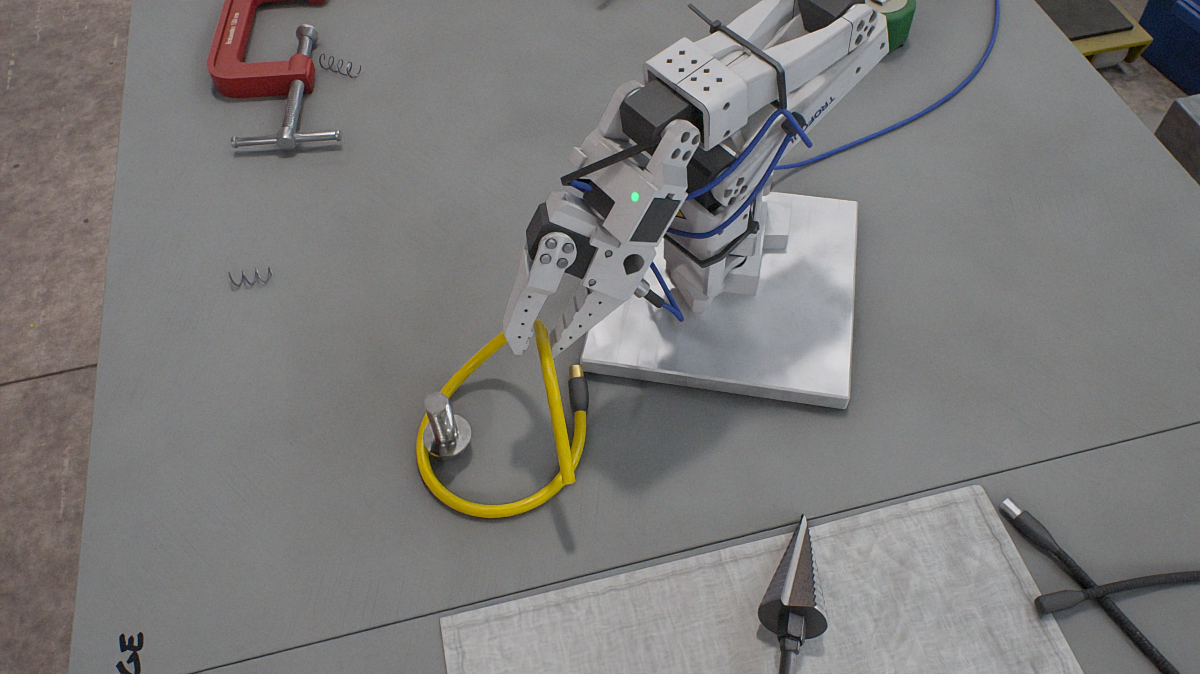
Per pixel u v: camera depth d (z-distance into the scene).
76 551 1.420
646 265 0.527
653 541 0.571
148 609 0.555
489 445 0.614
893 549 0.562
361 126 0.805
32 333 1.673
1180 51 1.939
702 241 0.578
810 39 0.507
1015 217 0.721
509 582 0.558
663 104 0.486
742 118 0.499
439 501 0.591
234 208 0.751
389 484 0.599
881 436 0.610
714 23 0.519
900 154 0.765
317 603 0.554
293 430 0.625
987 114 0.791
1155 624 0.532
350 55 0.864
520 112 0.810
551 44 0.865
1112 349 0.645
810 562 0.539
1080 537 0.565
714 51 0.504
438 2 0.909
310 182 0.766
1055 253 0.698
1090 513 0.574
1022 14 0.872
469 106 0.817
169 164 0.784
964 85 0.810
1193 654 0.522
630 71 0.839
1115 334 0.653
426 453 0.605
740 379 0.620
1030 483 0.587
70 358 1.637
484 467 0.605
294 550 0.574
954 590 0.546
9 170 1.928
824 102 0.546
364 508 0.590
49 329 1.677
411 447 0.615
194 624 0.548
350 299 0.691
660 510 0.583
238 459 0.613
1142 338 0.650
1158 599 0.541
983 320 0.663
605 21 0.884
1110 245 0.701
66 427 1.553
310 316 0.683
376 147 0.789
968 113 0.793
